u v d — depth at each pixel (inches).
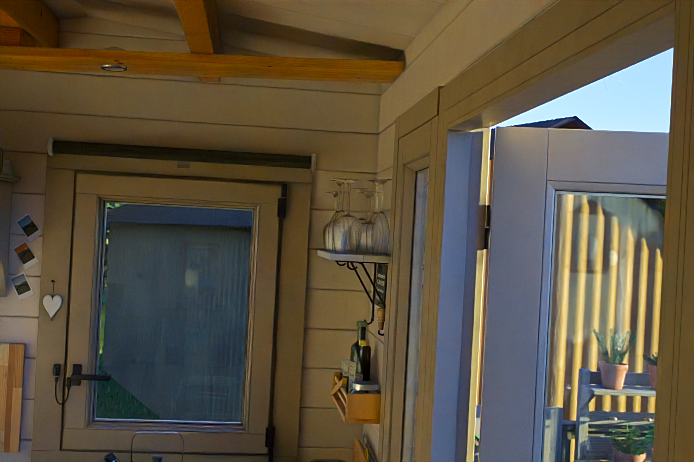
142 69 108.77
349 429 125.84
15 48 101.39
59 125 121.27
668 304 35.54
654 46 42.75
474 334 78.85
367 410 106.84
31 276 121.01
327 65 105.37
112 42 122.05
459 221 78.19
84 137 121.64
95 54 102.38
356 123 125.82
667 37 40.84
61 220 120.63
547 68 51.97
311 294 125.19
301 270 124.28
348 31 103.35
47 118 121.09
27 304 120.85
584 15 46.45
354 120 125.78
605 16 43.61
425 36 94.42
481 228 78.90
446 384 78.10
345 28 102.20
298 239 124.22
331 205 125.42
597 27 44.57
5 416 119.53
